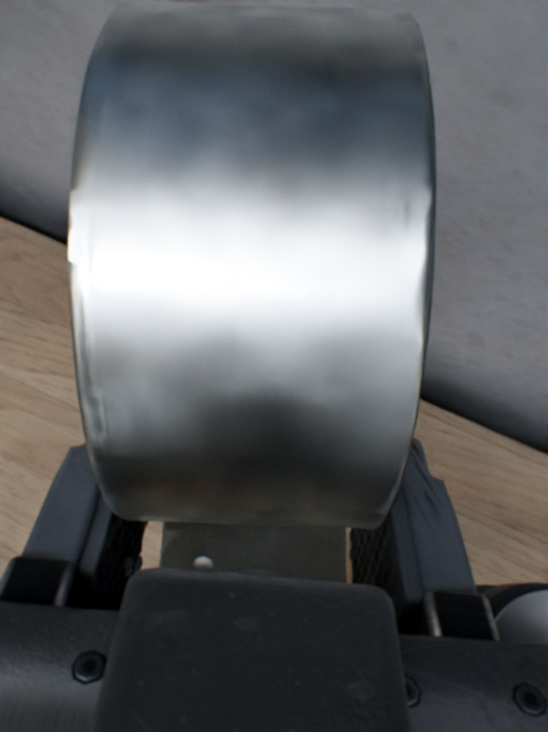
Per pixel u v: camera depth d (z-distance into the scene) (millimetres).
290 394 89
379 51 92
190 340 86
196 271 84
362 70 90
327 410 90
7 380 367
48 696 80
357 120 86
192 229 84
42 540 107
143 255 84
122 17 97
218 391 89
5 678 81
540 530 350
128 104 87
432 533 117
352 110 87
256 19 98
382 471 97
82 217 84
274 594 71
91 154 85
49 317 382
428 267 84
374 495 102
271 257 84
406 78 89
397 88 88
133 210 84
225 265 84
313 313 85
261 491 102
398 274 84
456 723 82
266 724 59
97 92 87
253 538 167
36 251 398
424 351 87
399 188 84
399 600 109
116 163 84
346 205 84
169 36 94
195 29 95
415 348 86
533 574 342
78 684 82
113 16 98
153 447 95
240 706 60
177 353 87
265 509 108
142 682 61
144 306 85
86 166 84
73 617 89
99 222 84
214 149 85
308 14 101
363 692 63
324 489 101
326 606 70
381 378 88
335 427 92
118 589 124
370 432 92
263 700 61
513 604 124
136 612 68
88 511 113
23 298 386
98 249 84
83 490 117
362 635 68
